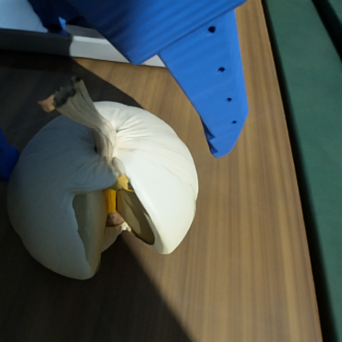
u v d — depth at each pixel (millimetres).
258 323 85
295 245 103
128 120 67
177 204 68
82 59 142
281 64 182
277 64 186
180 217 69
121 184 61
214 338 80
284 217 110
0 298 75
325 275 100
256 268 95
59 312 76
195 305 84
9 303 75
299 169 132
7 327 71
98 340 74
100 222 71
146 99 133
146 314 80
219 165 119
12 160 75
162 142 68
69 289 80
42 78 128
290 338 84
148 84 140
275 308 88
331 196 123
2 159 71
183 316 82
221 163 119
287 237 105
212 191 110
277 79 181
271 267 96
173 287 86
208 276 90
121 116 68
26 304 75
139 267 88
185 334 79
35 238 60
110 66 143
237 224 104
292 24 225
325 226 112
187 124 129
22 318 73
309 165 131
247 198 111
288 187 119
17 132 108
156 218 64
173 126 126
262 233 104
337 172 132
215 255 95
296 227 108
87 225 58
